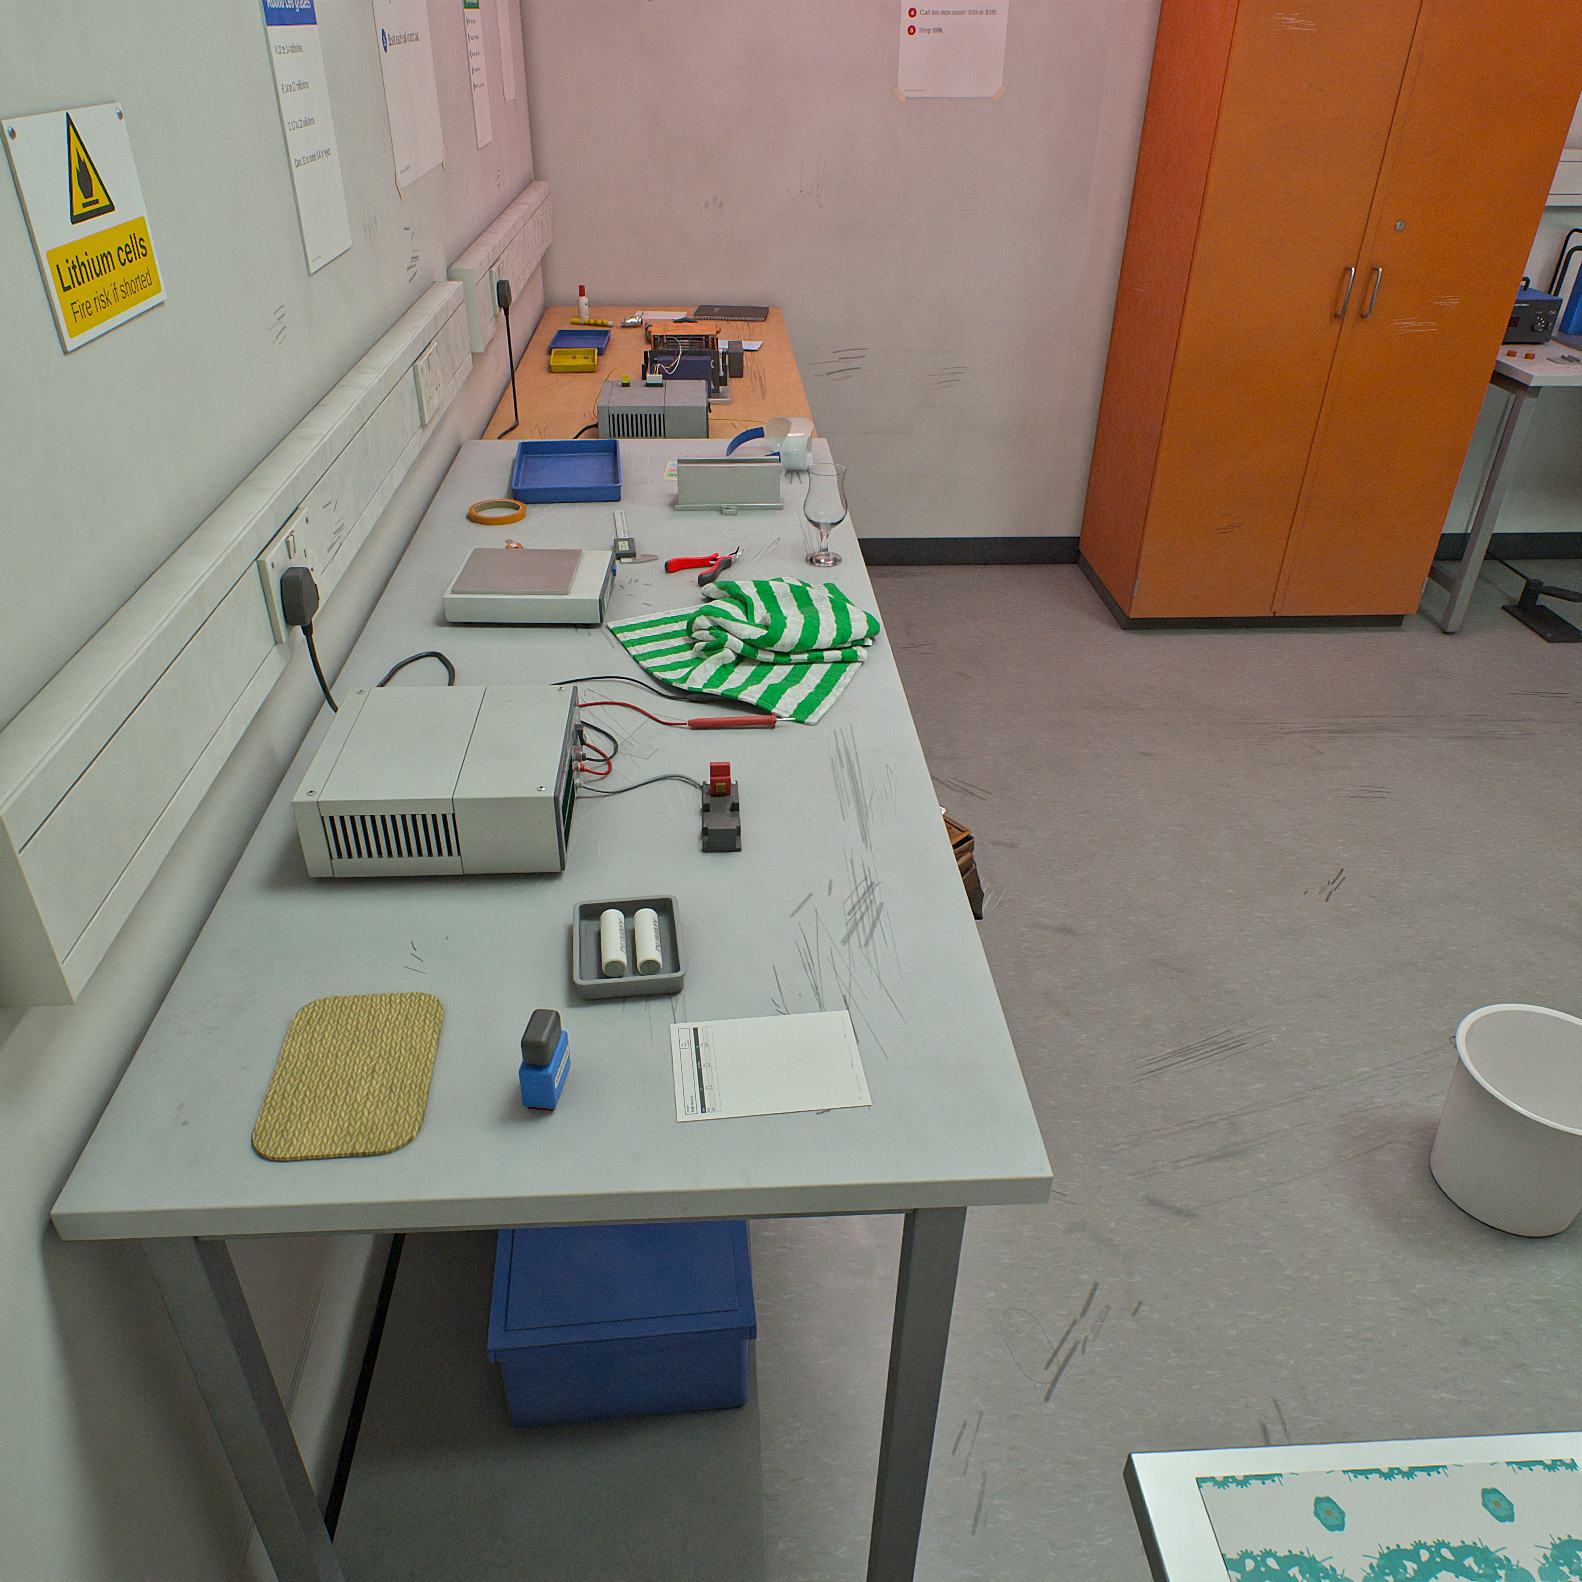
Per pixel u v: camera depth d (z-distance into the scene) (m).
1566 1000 2.369
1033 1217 1.925
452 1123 0.908
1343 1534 0.829
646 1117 0.916
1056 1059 2.218
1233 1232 1.906
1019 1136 0.904
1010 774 3.052
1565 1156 1.788
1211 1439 1.628
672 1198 0.863
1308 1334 1.760
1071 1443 1.621
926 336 3.802
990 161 3.549
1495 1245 1.892
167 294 1.075
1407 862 2.753
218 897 1.161
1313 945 2.501
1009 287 3.738
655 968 1.039
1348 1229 1.914
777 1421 1.641
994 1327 1.763
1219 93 2.992
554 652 1.578
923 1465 1.124
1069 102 3.479
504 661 1.554
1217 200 3.092
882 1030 0.997
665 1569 1.317
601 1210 0.866
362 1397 1.584
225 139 1.214
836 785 1.314
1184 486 3.492
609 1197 0.859
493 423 2.624
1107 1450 1.613
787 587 1.658
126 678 0.882
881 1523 1.177
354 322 1.653
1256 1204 1.952
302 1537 1.131
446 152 2.281
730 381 2.948
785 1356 1.721
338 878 1.162
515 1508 1.368
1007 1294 1.809
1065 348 3.845
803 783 1.316
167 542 1.065
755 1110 0.922
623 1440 1.435
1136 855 2.763
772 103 3.440
